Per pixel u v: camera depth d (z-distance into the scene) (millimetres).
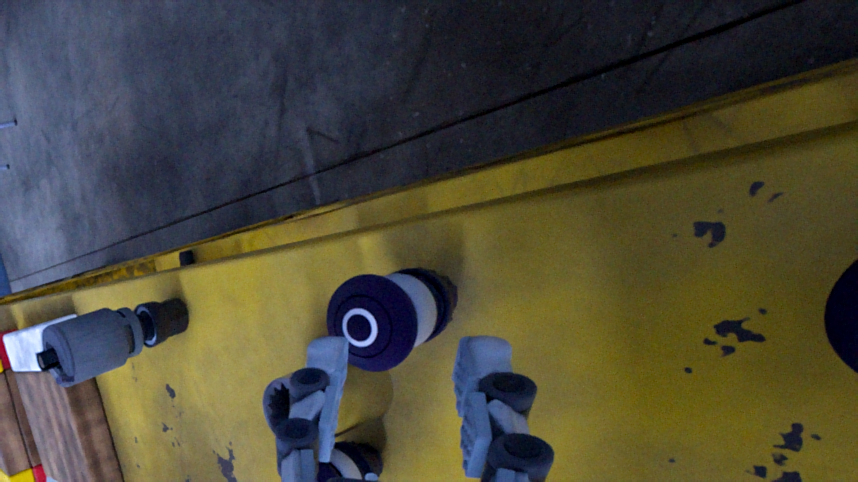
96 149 2152
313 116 1234
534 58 850
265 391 254
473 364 164
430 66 986
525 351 187
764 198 130
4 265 3804
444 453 228
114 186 2120
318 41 1165
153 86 1710
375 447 260
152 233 1987
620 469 173
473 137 961
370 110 1112
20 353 641
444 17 942
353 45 1100
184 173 1711
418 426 235
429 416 228
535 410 190
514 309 186
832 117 345
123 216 2133
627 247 155
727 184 134
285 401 259
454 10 925
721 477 152
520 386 151
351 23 1089
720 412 148
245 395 338
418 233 208
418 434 236
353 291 197
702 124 395
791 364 134
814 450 135
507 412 148
